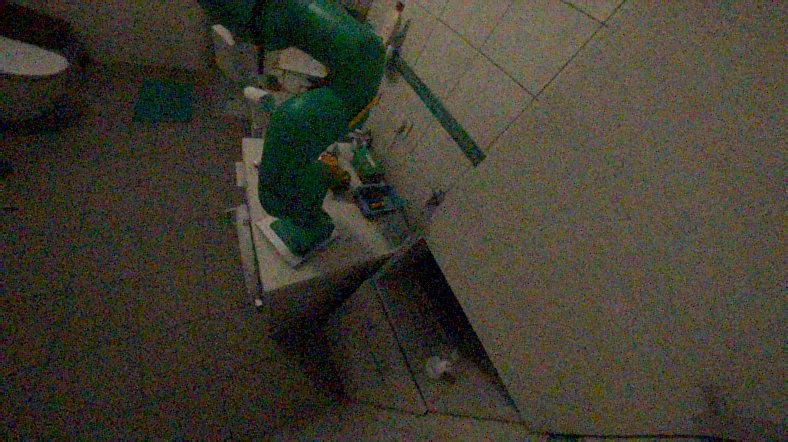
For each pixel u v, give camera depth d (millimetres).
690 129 151
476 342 669
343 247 691
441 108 771
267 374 957
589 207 217
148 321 827
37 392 545
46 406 539
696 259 154
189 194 1256
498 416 347
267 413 864
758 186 121
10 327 583
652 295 180
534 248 265
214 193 1345
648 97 170
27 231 716
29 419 521
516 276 286
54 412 539
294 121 247
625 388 195
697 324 153
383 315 603
